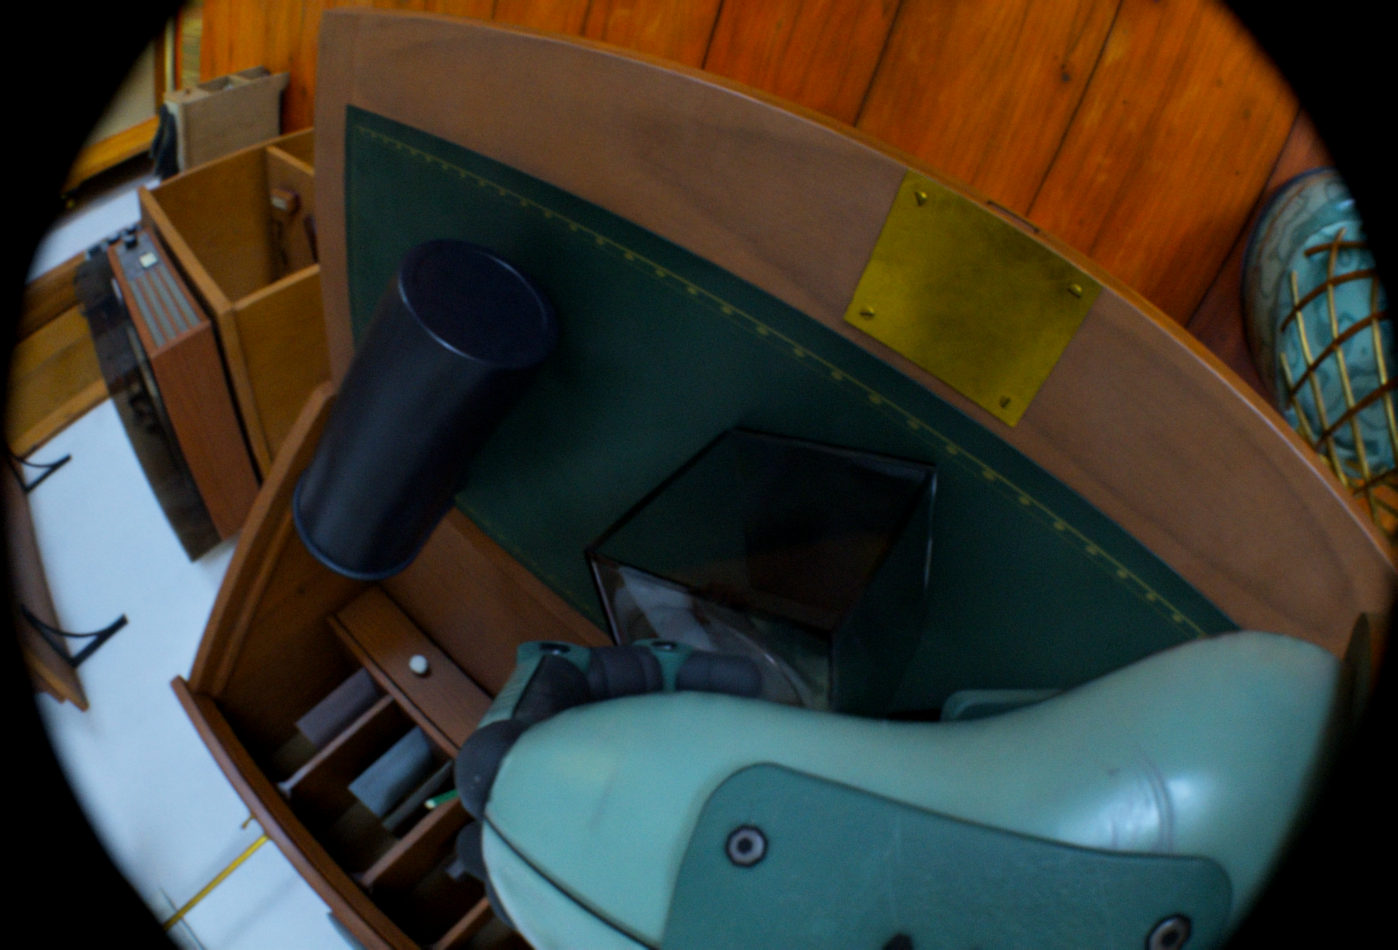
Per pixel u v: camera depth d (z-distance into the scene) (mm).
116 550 703
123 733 532
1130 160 612
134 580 688
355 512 254
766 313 197
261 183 954
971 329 161
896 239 160
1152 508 151
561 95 193
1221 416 126
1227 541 138
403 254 295
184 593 716
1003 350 159
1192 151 546
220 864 489
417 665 574
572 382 267
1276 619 134
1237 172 516
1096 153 637
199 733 409
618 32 921
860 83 774
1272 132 448
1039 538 179
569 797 51
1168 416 137
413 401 210
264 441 697
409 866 491
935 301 163
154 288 552
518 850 52
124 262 572
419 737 575
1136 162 608
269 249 1073
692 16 839
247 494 718
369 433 224
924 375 177
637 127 185
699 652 123
